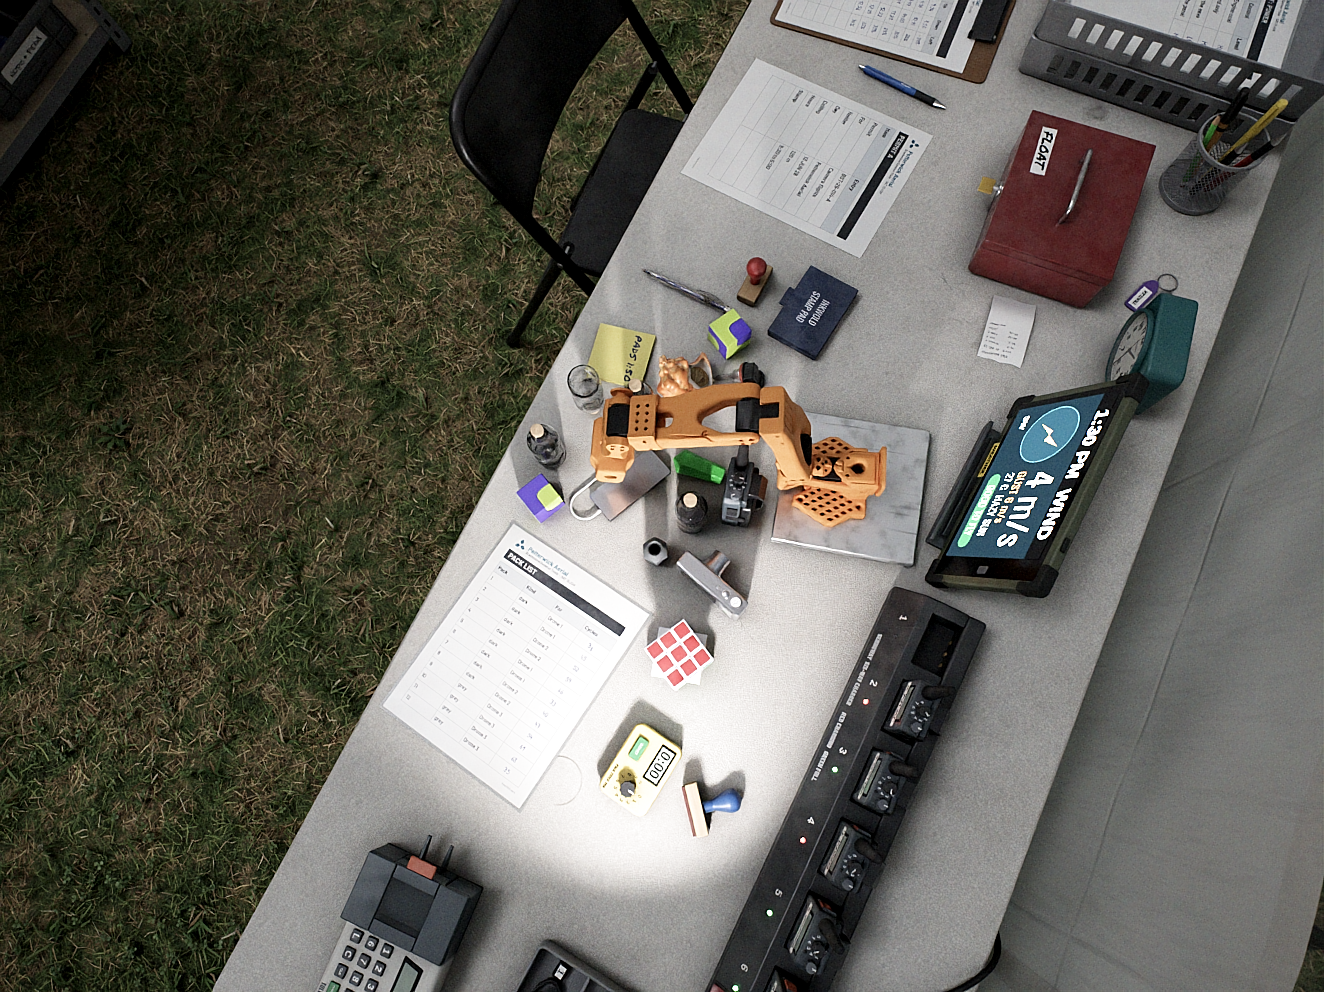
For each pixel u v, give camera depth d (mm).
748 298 1104
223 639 1822
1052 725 963
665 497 1064
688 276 1138
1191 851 811
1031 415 1000
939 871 934
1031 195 1043
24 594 1881
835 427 1053
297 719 1767
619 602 1034
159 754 1770
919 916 924
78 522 1915
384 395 1938
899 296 1109
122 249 2089
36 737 1799
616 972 933
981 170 1146
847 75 1199
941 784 956
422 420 1900
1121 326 1076
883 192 1148
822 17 1222
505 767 995
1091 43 1088
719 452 1073
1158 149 1135
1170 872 831
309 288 2023
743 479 923
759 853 952
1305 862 663
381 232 2047
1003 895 924
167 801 1745
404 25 2198
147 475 1932
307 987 952
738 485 933
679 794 974
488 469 1875
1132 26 1038
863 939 923
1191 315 952
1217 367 1269
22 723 1808
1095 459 860
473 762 999
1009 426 1028
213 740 1769
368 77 2165
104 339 2015
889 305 1107
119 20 2272
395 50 2180
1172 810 870
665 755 964
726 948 913
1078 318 1083
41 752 1790
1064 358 1071
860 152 1166
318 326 1996
